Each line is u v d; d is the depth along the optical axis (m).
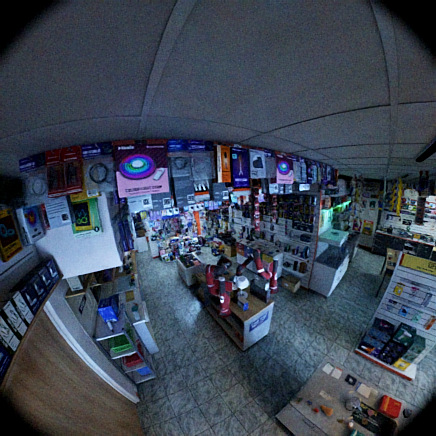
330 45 0.124
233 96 0.357
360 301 2.391
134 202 0.691
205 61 0.209
